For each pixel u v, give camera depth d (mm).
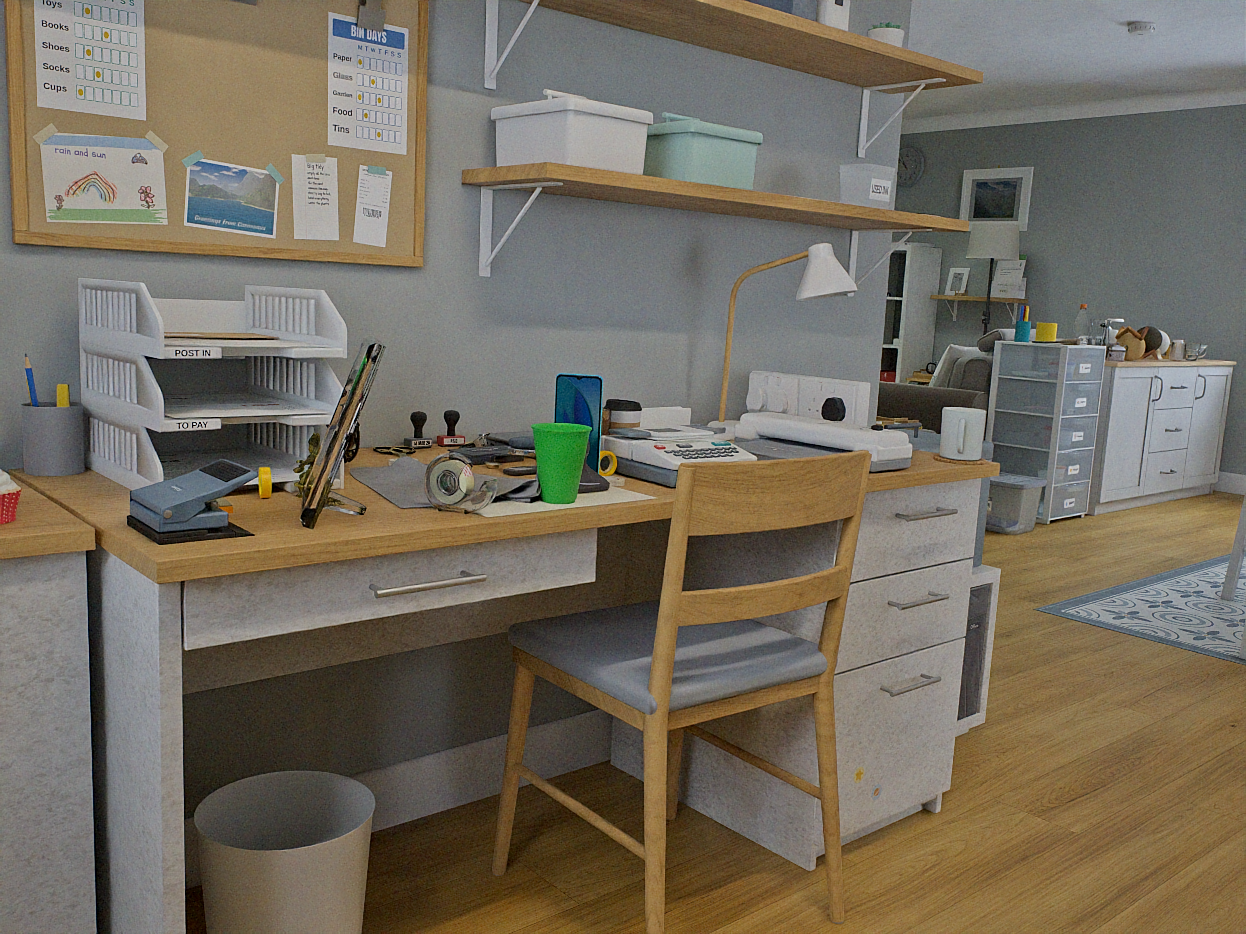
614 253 2304
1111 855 2168
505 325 2155
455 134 2022
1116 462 5855
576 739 2421
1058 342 5512
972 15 5271
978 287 8036
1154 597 4176
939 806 2314
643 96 2291
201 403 1593
